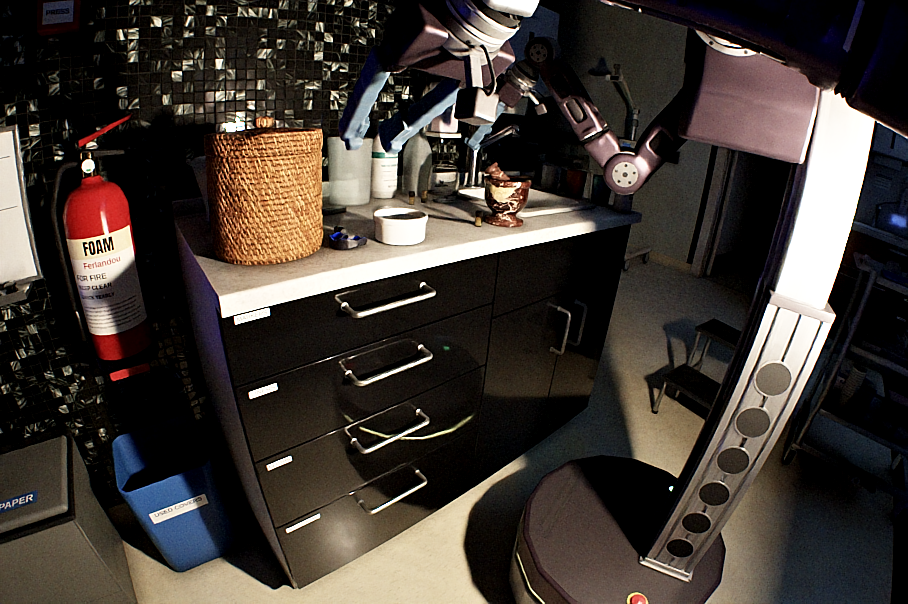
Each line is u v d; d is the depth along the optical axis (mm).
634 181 841
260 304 536
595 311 1320
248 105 863
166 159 779
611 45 3524
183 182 825
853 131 410
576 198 1341
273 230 585
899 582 801
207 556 915
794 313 522
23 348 649
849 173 432
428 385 884
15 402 652
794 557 1001
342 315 673
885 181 2130
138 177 749
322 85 968
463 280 843
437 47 287
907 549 907
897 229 2135
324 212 893
